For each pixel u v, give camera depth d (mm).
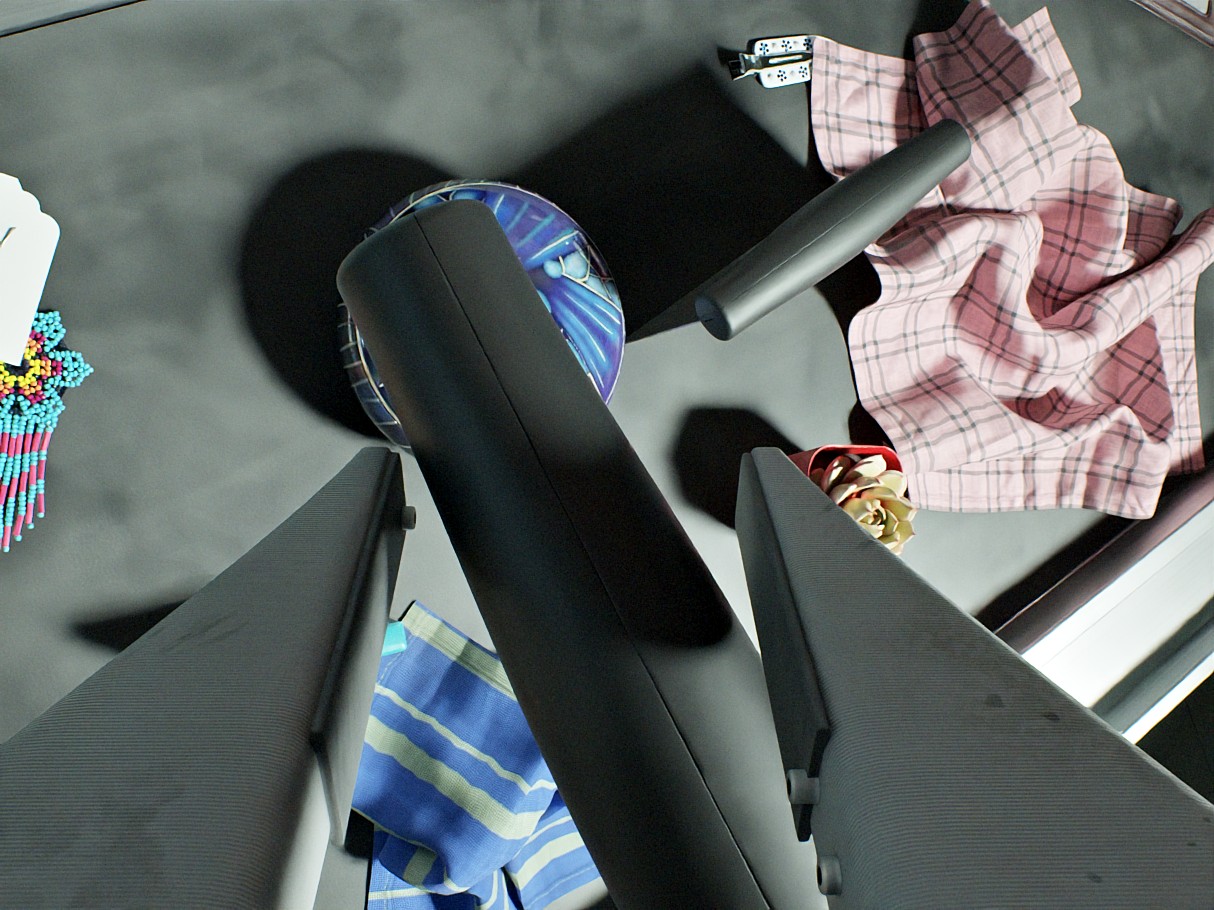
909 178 434
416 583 433
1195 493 635
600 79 479
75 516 378
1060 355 549
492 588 121
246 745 88
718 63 508
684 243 496
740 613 504
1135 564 585
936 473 560
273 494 409
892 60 556
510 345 121
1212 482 639
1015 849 80
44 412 375
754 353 512
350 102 427
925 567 557
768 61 516
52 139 378
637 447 482
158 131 394
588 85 476
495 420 119
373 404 390
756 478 127
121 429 386
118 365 386
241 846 80
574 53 474
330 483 123
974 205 545
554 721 119
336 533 114
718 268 505
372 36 432
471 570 123
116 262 387
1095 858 79
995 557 580
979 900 76
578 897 461
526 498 118
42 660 372
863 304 544
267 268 411
